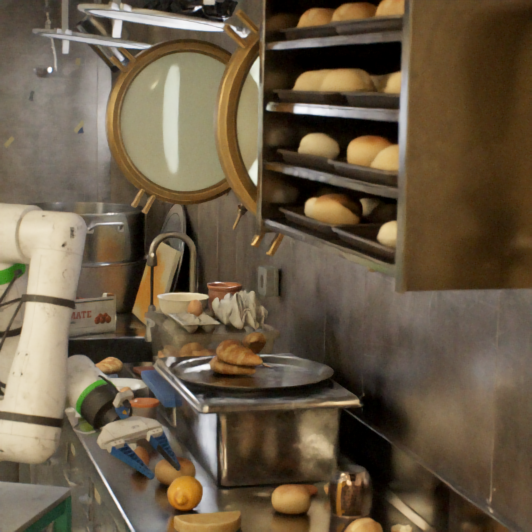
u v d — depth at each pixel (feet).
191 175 12.429
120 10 12.401
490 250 6.024
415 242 5.925
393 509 9.876
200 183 12.470
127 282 18.012
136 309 17.772
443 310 9.285
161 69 12.199
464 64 5.877
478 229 5.996
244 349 10.916
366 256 6.418
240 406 10.178
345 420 11.104
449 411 9.219
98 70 19.637
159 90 12.217
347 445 11.067
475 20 5.864
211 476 10.538
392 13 6.324
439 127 5.885
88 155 19.760
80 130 19.676
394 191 6.037
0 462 18.018
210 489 10.281
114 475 10.594
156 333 15.576
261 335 11.163
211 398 10.278
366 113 6.355
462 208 5.963
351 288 11.093
